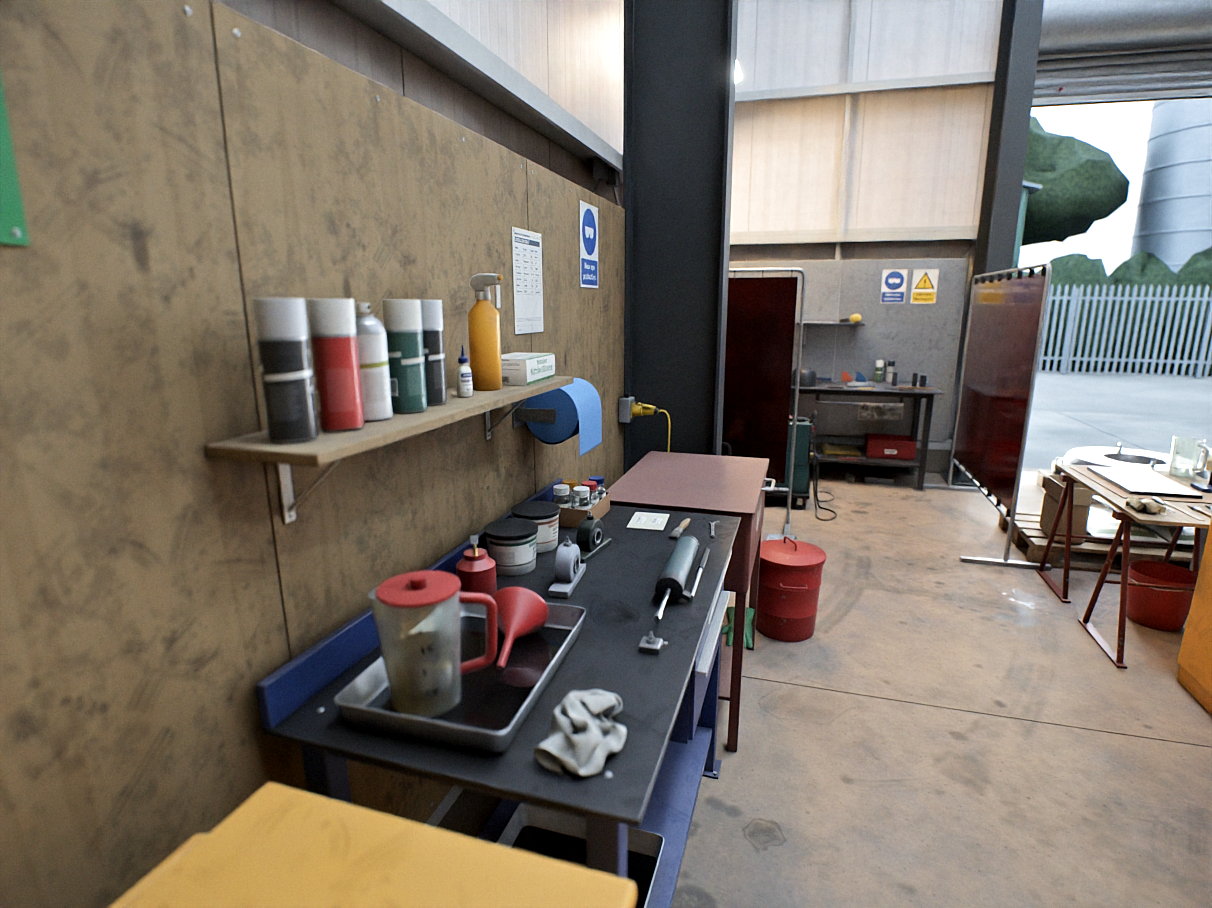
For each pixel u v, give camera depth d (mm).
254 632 1020
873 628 3159
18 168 665
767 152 6082
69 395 733
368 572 1291
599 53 3020
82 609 762
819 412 6287
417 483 1437
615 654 1231
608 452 2855
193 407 890
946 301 5737
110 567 792
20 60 657
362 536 1265
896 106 5680
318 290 1104
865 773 2171
